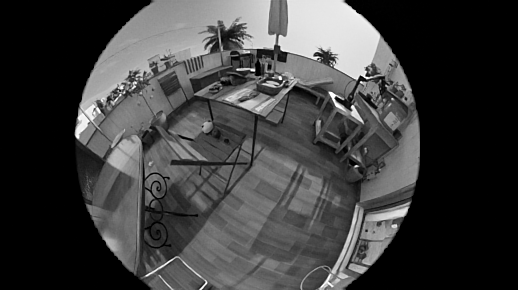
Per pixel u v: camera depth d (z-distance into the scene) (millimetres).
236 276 364
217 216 787
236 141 742
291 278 293
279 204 850
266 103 535
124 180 224
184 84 1644
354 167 772
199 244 574
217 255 519
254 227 725
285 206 831
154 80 1007
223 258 503
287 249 542
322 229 599
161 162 1120
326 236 532
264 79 677
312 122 1521
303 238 588
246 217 789
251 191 946
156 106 1326
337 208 697
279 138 1320
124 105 689
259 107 511
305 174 1013
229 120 1544
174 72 1241
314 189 895
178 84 1457
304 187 926
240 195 923
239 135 774
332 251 381
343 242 399
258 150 1221
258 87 608
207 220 752
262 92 630
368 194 506
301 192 898
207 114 1673
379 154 526
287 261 450
